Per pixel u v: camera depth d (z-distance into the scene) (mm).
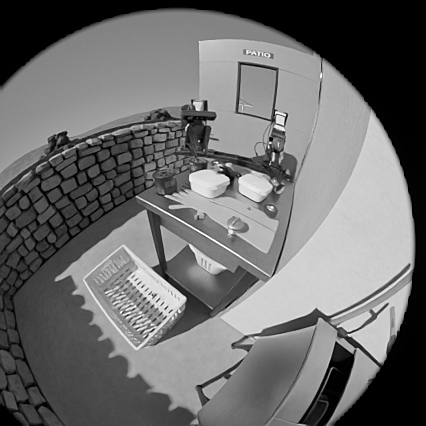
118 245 1537
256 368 346
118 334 950
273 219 464
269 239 401
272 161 494
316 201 269
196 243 608
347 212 134
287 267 336
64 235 1525
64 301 1089
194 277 1042
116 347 877
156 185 536
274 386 192
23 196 868
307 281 297
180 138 2170
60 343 809
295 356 222
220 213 481
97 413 439
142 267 977
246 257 367
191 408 557
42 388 416
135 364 800
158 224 715
